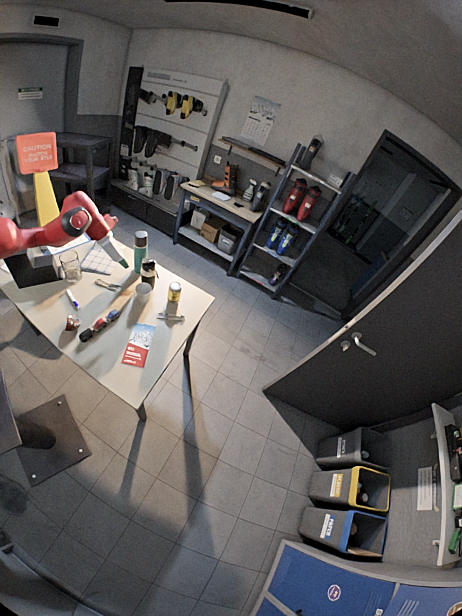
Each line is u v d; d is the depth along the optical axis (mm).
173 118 1892
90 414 1061
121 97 2010
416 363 856
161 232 2634
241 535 837
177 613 378
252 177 2143
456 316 636
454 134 999
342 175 1757
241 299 2285
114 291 940
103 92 1768
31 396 951
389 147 2843
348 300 3139
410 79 779
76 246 1031
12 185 1619
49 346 1215
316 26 742
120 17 1022
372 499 872
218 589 551
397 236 4153
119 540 630
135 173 2333
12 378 951
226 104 1744
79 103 1617
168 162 2255
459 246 508
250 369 1726
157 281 1084
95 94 1702
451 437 631
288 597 440
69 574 360
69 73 1315
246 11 801
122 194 2486
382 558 511
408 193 3528
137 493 858
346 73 1181
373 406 1196
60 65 1194
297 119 1610
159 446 1096
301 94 1451
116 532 657
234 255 2438
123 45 1462
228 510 937
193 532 790
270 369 1791
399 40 498
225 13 883
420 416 1002
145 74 1632
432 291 640
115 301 905
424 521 511
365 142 1487
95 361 693
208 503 940
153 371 759
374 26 499
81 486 760
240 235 2403
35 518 508
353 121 1422
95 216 599
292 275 2668
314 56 1184
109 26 1133
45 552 393
